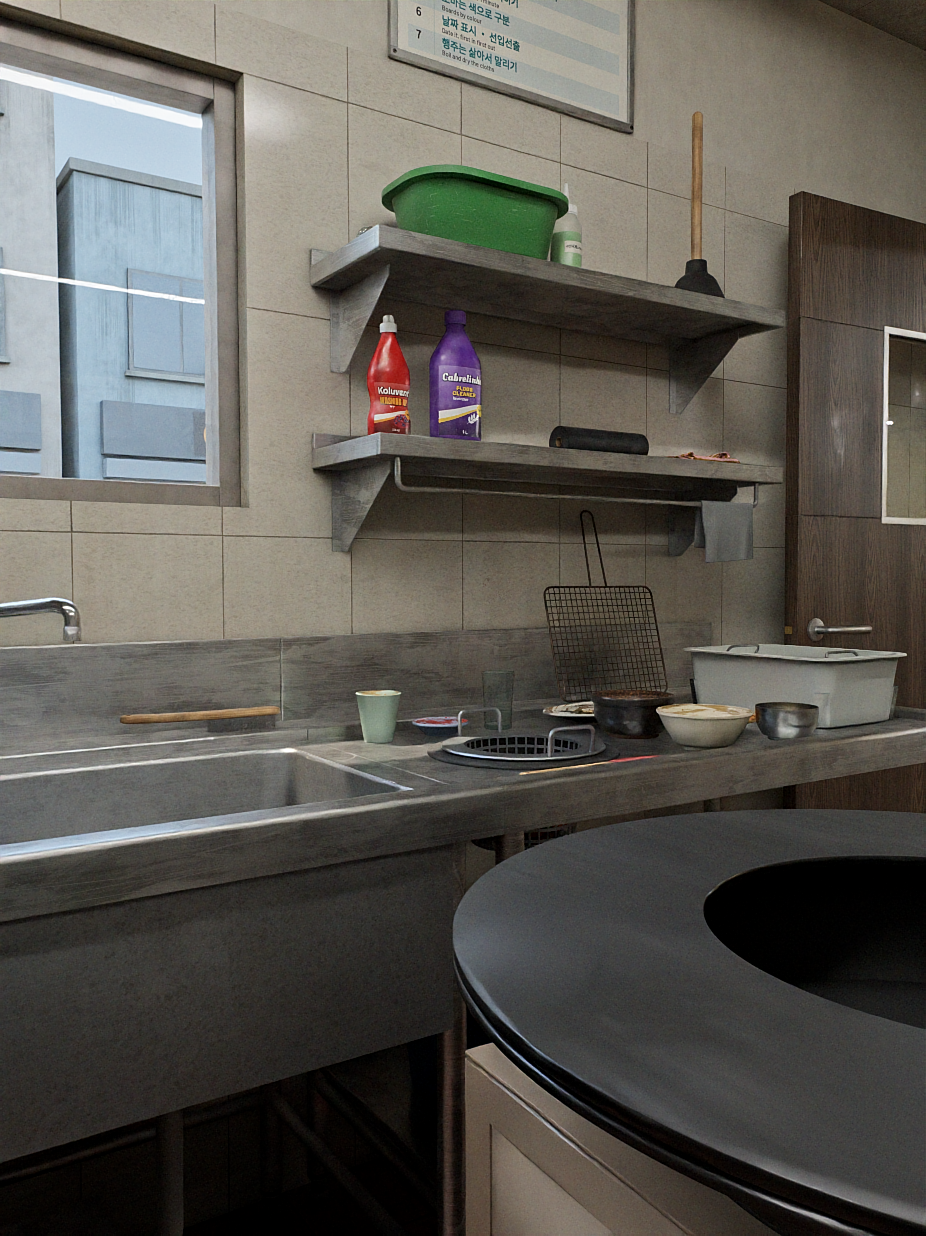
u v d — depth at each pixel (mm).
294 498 1820
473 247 1705
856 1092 546
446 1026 1208
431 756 1532
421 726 1732
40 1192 1619
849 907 1113
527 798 1248
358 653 1882
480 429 1852
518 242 1801
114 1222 1684
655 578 2311
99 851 969
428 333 1963
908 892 1119
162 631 1697
